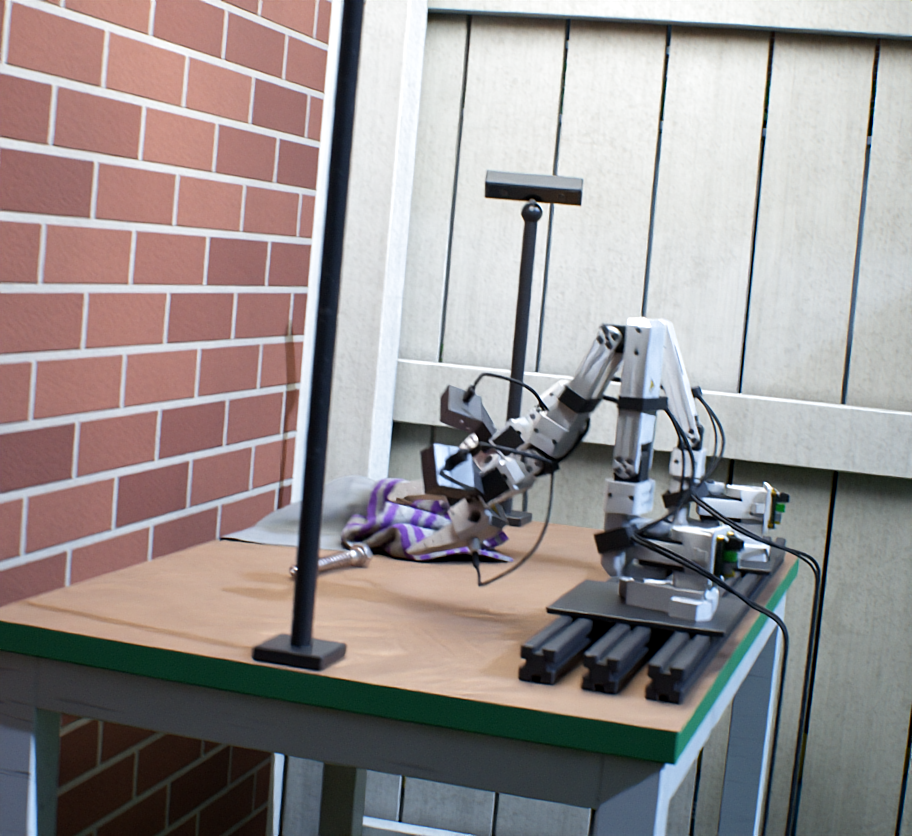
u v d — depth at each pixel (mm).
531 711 1309
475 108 2497
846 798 2409
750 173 2396
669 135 2423
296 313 2354
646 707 1341
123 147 1797
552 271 2480
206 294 2050
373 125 2402
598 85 2446
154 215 1888
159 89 1864
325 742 1370
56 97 1646
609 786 1304
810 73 2366
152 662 1401
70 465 1760
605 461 2476
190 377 2031
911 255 2343
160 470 1977
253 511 2276
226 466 2169
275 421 2320
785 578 2008
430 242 2525
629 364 1547
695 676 1420
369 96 2401
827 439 2350
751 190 2397
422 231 2527
